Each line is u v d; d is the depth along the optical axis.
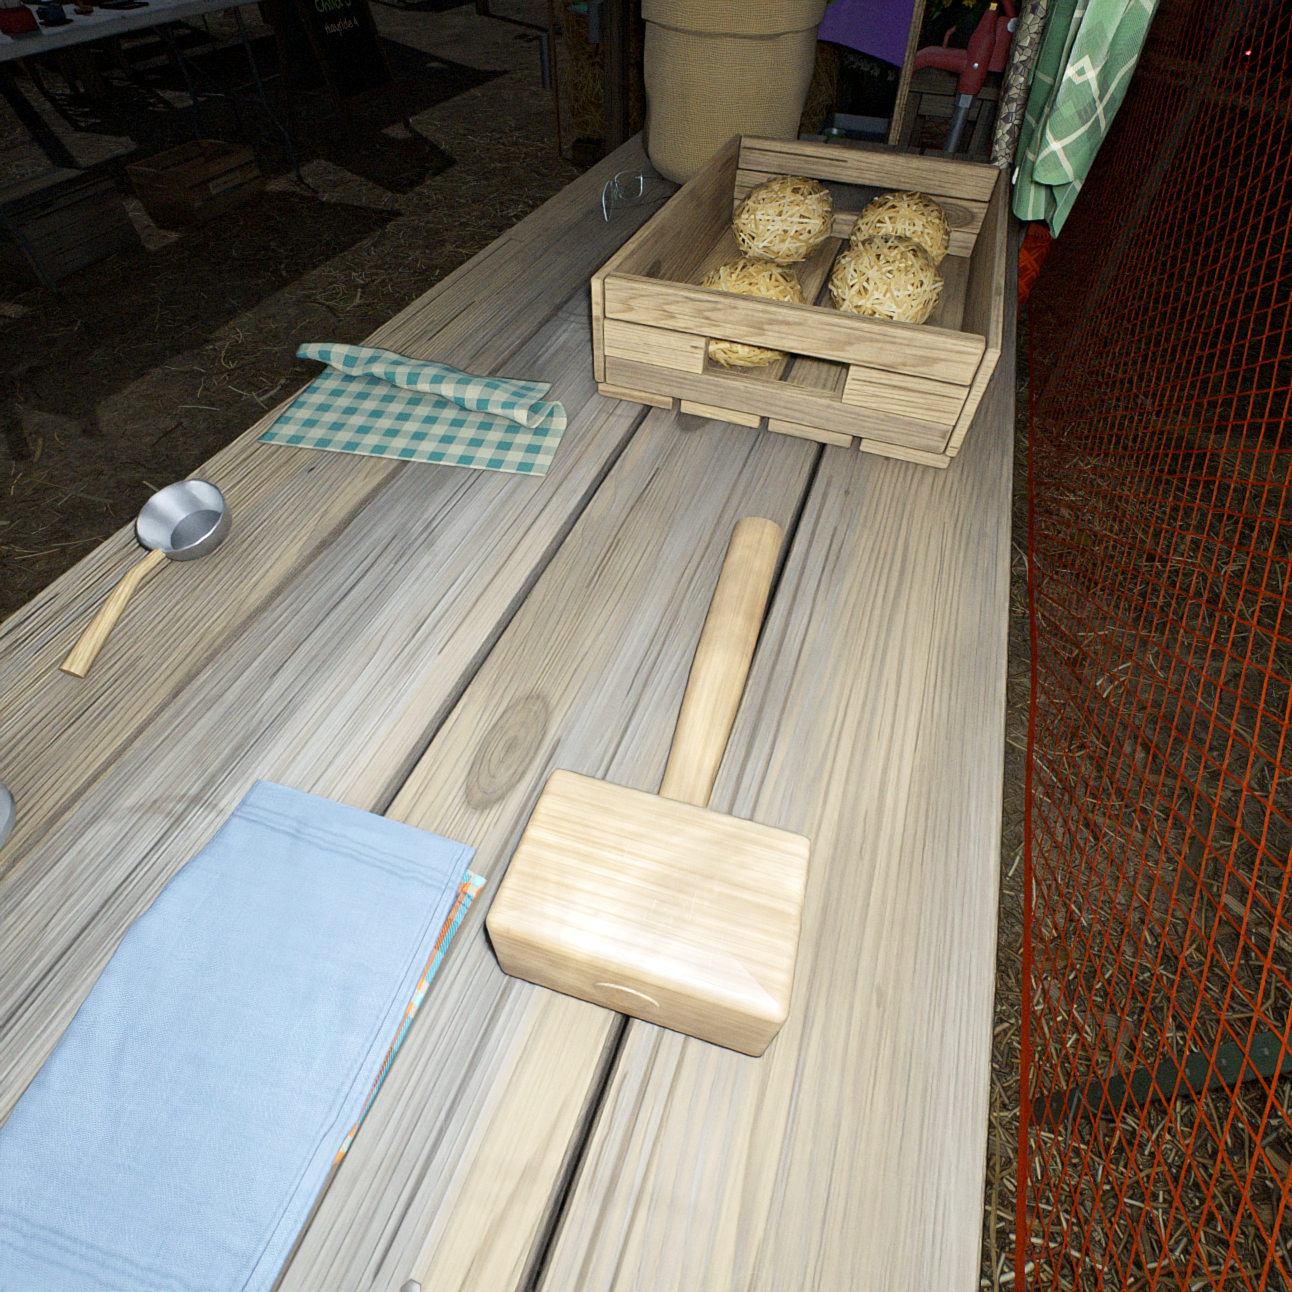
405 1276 0.235
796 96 0.866
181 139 3.920
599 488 0.516
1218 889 1.167
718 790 0.356
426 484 0.516
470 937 0.308
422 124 4.107
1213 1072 0.637
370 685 0.397
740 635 0.382
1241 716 1.397
